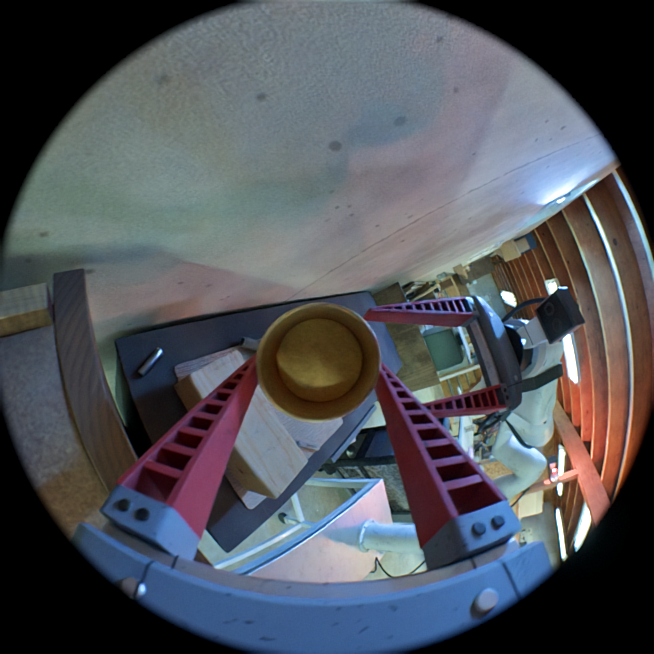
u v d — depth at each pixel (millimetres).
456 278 4280
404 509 1182
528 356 191
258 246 259
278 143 124
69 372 74
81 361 82
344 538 481
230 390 106
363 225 327
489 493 50
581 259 1189
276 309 543
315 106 102
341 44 59
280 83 77
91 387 83
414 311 189
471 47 54
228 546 232
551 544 1746
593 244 885
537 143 178
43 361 62
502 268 4018
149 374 273
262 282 384
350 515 540
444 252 908
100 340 240
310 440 461
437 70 80
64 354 74
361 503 594
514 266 3292
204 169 116
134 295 205
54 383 65
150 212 122
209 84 61
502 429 442
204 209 154
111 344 276
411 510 67
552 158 226
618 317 824
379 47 62
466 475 63
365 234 368
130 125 56
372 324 939
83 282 94
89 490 58
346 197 232
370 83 91
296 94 88
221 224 185
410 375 1118
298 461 313
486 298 5819
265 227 226
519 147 190
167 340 315
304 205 217
